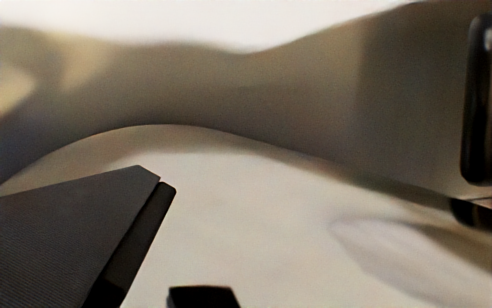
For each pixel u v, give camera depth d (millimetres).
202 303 77
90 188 64
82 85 148
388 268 71
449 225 78
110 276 53
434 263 70
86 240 52
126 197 68
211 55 153
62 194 59
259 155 109
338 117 163
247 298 74
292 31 157
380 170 168
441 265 70
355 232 79
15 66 144
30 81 145
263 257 79
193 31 151
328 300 69
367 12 160
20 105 146
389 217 81
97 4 146
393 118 166
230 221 88
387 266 71
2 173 147
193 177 102
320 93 161
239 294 75
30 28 143
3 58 143
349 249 76
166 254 87
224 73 155
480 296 64
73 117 149
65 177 116
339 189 91
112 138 127
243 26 154
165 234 90
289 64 158
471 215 82
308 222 83
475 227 77
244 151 112
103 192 65
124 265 56
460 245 73
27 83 145
